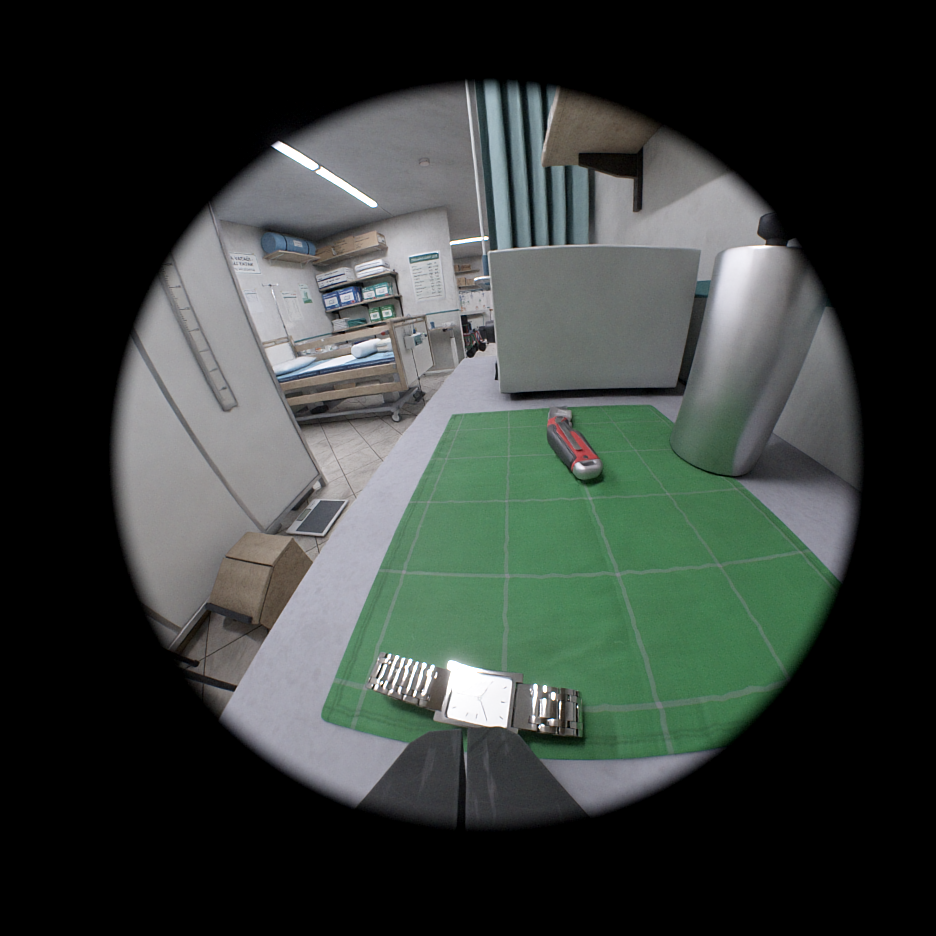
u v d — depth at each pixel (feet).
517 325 1.126
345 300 11.638
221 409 3.215
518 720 0.243
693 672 0.292
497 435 1.017
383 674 0.293
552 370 1.233
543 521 0.609
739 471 0.627
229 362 3.304
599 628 0.380
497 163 2.117
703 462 0.675
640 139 1.143
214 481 3.084
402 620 0.427
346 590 0.488
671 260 0.887
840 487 0.521
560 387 1.279
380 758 0.249
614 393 1.320
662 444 0.839
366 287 11.644
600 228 2.369
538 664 0.347
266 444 4.085
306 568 3.326
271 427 4.202
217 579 2.679
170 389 2.448
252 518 3.698
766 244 0.419
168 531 2.369
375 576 0.516
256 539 3.132
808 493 0.533
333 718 0.286
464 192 8.686
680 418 0.742
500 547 0.556
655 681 0.295
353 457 6.763
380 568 0.531
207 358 2.906
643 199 1.468
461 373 2.014
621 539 0.530
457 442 1.000
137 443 2.071
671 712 0.256
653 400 1.197
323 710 0.295
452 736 0.180
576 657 0.347
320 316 11.703
